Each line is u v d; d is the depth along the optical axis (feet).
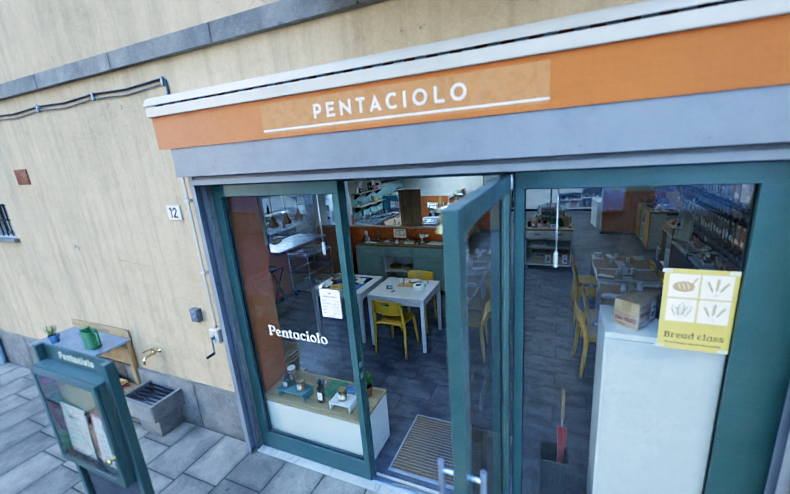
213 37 7.734
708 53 4.344
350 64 6.215
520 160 5.769
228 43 7.819
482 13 5.774
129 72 9.231
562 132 5.191
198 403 11.812
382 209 34.261
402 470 9.890
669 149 4.988
